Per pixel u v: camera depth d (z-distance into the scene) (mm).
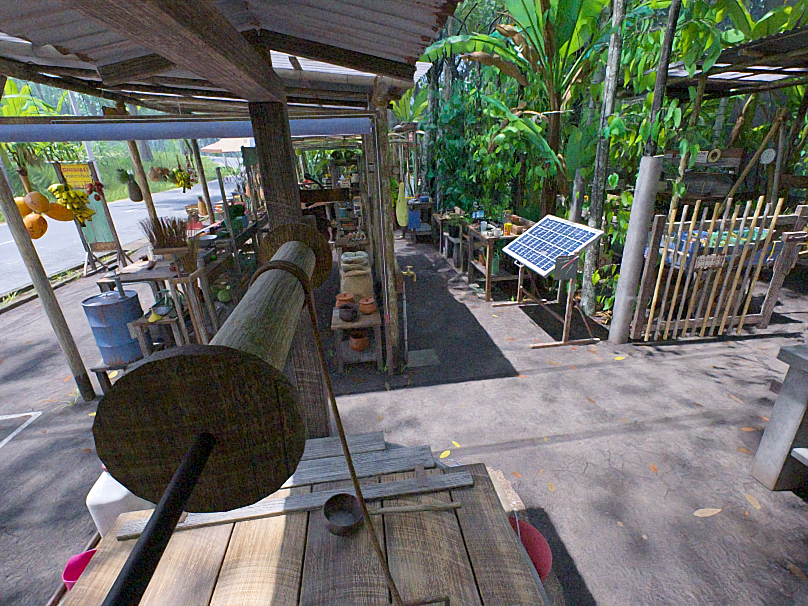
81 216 3076
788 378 1905
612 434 2461
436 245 7281
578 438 2437
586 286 4091
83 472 2356
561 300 4452
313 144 7265
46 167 19489
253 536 1054
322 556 994
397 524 1067
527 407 2740
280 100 1051
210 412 329
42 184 16545
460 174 7159
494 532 1035
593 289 4070
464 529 1046
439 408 2767
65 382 3323
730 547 1777
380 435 1400
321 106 4443
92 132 2272
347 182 5082
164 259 3806
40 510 2120
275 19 1002
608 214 3556
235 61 641
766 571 1681
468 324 4055
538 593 895
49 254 7654
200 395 322
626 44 3391
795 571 1678
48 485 2278
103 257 7445
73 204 3021
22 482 2311
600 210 3784
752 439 2380
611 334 3575
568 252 3344
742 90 5949
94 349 3880
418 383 3073
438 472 1230
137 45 992
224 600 910
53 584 1752
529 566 970
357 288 3518
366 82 2525
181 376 313
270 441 348
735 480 2112
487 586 912
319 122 2406
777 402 1965
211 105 4820
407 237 8234
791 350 1831
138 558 234
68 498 2183
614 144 3670
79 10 380
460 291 5008
